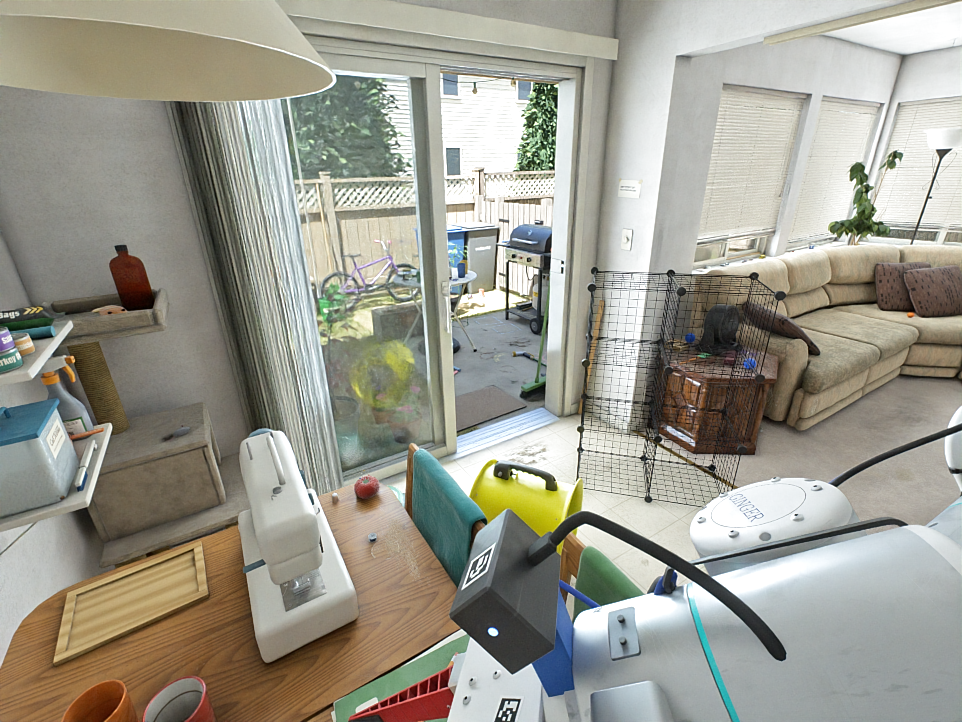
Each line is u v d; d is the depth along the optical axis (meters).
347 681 0.779
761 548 0.246
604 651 0.237
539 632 0.216
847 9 1.521
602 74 2.344
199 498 1.554
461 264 3.942
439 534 1.061
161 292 1.517
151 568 1.009
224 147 1.646
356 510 1.176
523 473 1.883
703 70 2.713
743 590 0.225
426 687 0.341
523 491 1.778
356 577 0.980
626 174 2.428
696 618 0.225
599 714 0.209
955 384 3.358
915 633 0.178
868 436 2.748
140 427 1.594
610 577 0.771
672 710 0.206
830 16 1.566
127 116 1.446
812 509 0.273
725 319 2.670
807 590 0.207
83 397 1.622
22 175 1.366
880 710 0.174
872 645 0.182
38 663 0.821
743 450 2.008
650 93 2.206
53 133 1.372
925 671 0.172
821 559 0.219
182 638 0.859
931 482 2.341
